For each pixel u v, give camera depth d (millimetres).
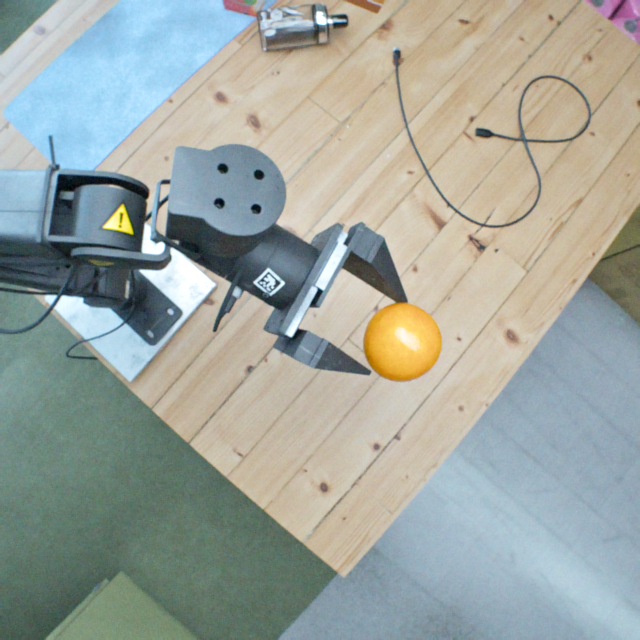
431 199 735
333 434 693
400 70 760
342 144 744
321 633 1468
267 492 683
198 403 697
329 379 702
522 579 1491
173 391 698
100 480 1518
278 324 355
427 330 389
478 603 1482
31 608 1465
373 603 1481
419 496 1522
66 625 1111
